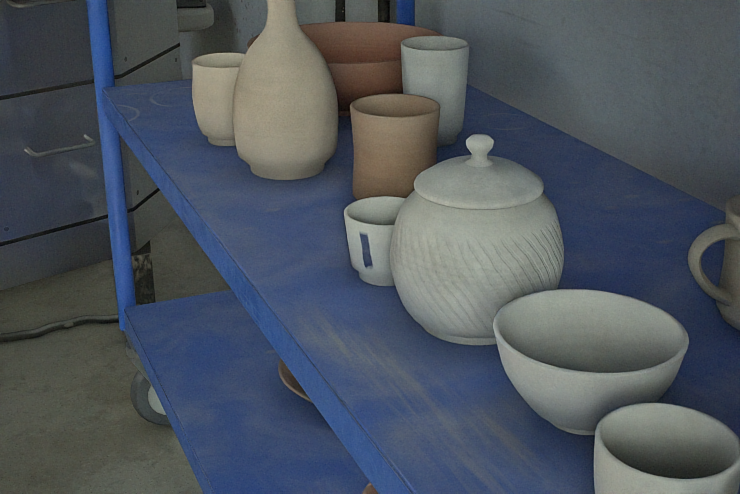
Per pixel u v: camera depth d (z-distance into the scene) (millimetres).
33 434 1775
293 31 1191
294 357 884
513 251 818
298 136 1194
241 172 1252
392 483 717
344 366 834
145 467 1687
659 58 1268
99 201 1857
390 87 1403
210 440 1383
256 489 1286
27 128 1739
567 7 1428
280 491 1282
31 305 2215
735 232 857
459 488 689
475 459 718
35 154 1728
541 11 1488
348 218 950
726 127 1180
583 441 737
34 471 1679
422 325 870
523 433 746
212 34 3123
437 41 1350
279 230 1089
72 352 2030
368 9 2043
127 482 1651
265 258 1025
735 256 868
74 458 1711
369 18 2045
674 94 1253
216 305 1740
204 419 1428
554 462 714
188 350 1603
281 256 1029
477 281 818
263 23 2660
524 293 830
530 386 713
